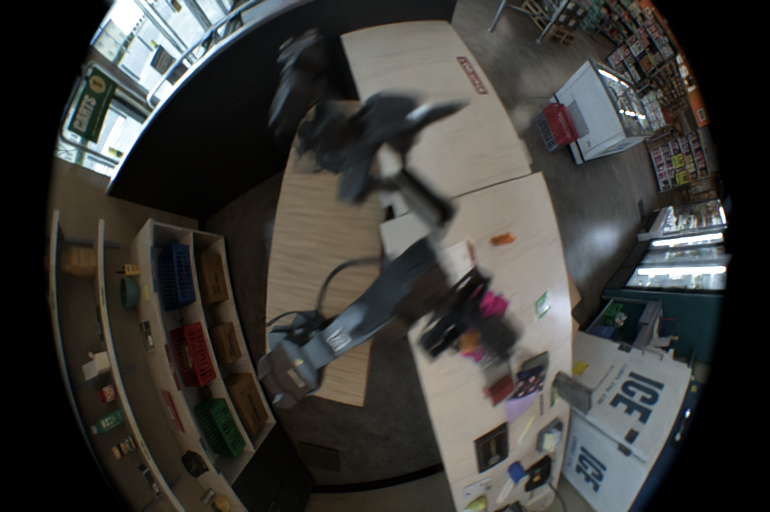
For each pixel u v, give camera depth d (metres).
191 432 0.516
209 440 0.733
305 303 0.690
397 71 0.615
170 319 0.850
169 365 0.545
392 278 0.216
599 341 0.879
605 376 0.611
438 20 0.651
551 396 0.530
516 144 0.598
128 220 0.572
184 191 0.963
